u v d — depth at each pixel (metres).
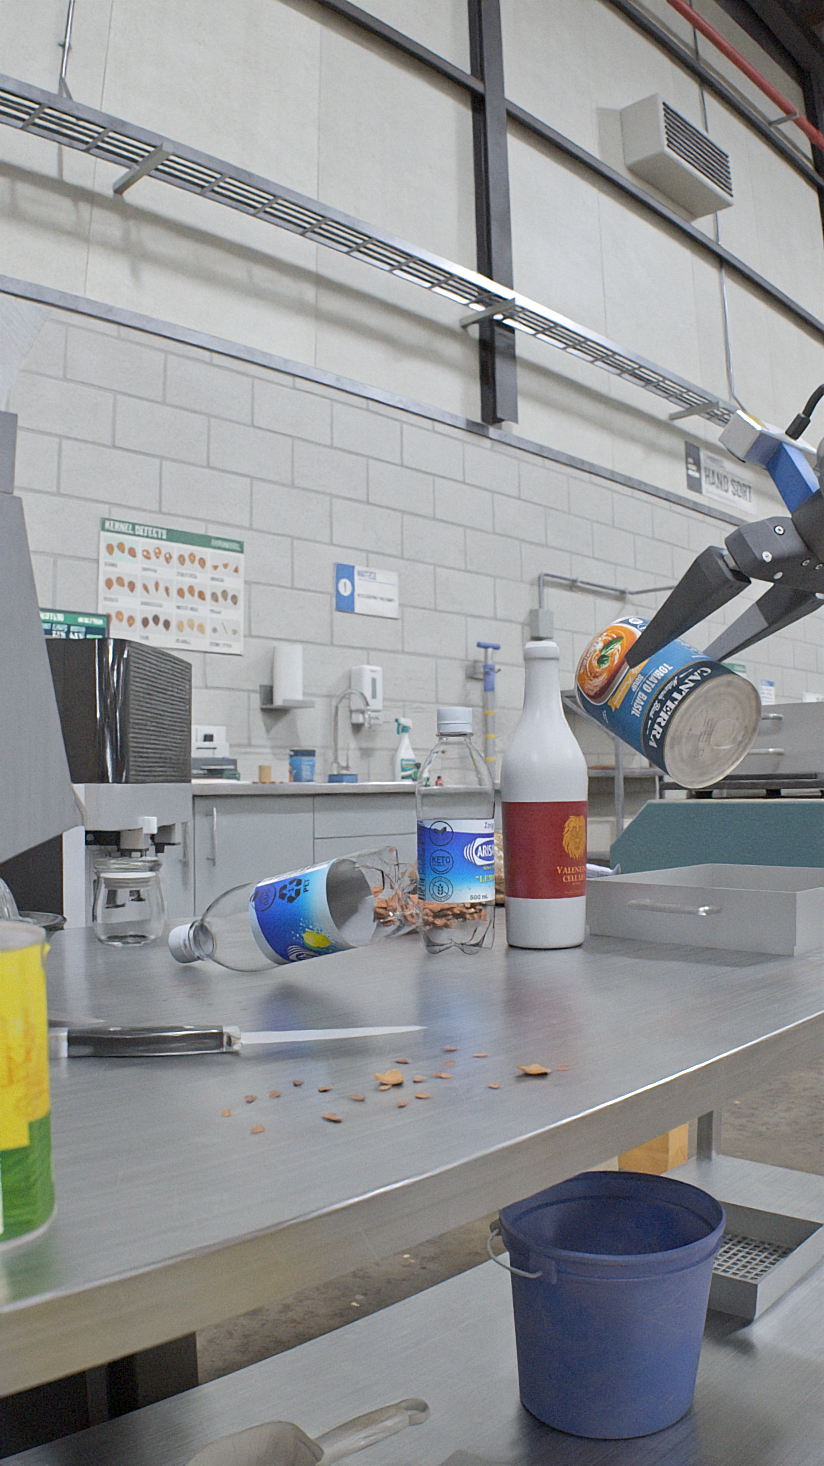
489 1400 1.088
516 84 5.487
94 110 3.276
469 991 0.763
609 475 5.792
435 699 4.741
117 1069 0.544
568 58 5.887
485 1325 1.269
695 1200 1.154
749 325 7.240
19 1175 0.322
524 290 5.385
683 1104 0.533
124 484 3.690
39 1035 0.340
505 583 5.124
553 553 5.408
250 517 4.078
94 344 3.620
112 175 3.683
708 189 6.428
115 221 3.689
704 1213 1.132
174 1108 0.478
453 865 0.926
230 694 3.970
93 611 3.585
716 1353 1.163
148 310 3.782
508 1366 1.163
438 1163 0.408
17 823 0.512
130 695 1.209
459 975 0.828
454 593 4.865
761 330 7.376
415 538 4.708
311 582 4.274
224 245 4.038
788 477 0.684
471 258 5.099
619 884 1.009
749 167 7.551
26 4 3.424
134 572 3.696
